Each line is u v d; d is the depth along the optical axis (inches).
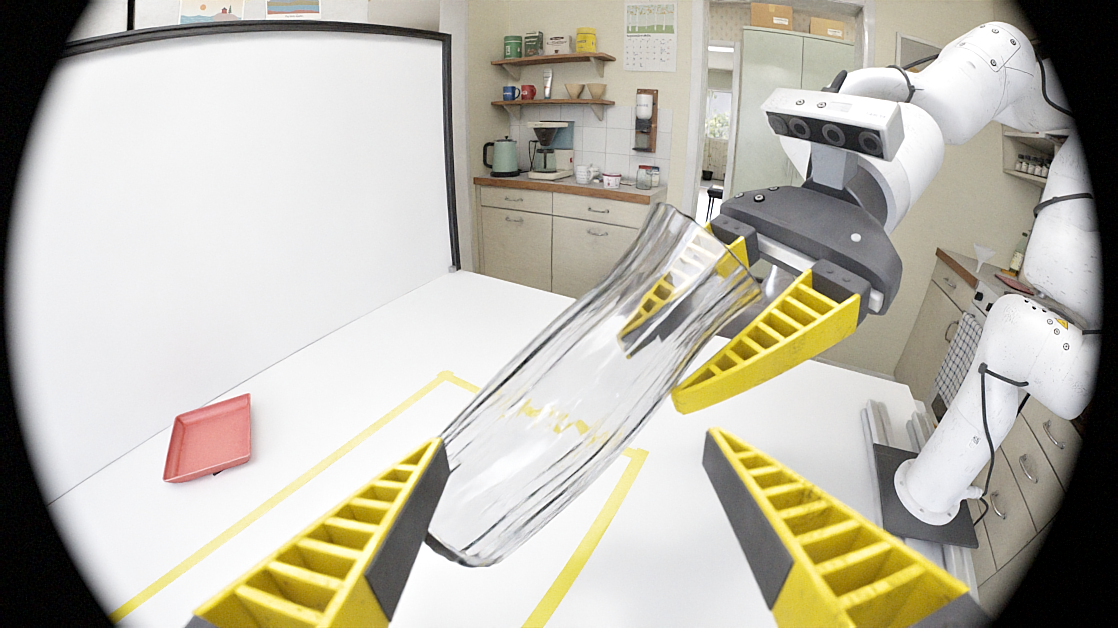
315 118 26.28
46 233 9.69
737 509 3.93
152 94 14.05
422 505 4.32
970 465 10.45
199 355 21.50
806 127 7.25
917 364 56.29
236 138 20.84
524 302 39.43
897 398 23.57
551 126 77.10
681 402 6.76
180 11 14.95
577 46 72.40
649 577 14.39
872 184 7.28
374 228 35.21
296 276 28.69
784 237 8.21
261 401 23.62
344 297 33.81
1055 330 6.85
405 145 35.74
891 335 65.50
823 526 3.16
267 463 18.64
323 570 2.96
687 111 72.69
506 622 12.47
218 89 18.25
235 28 16.98
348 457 20.28
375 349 31.06
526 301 39.63
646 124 73.63
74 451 11.67
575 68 80.24
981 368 10.20
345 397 25.24
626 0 67.61
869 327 68.03
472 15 71.49
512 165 86.52
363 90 29.41
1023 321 8.36
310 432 21.67
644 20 67.97
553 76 83.56
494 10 76.65
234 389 24.33
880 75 9.07
